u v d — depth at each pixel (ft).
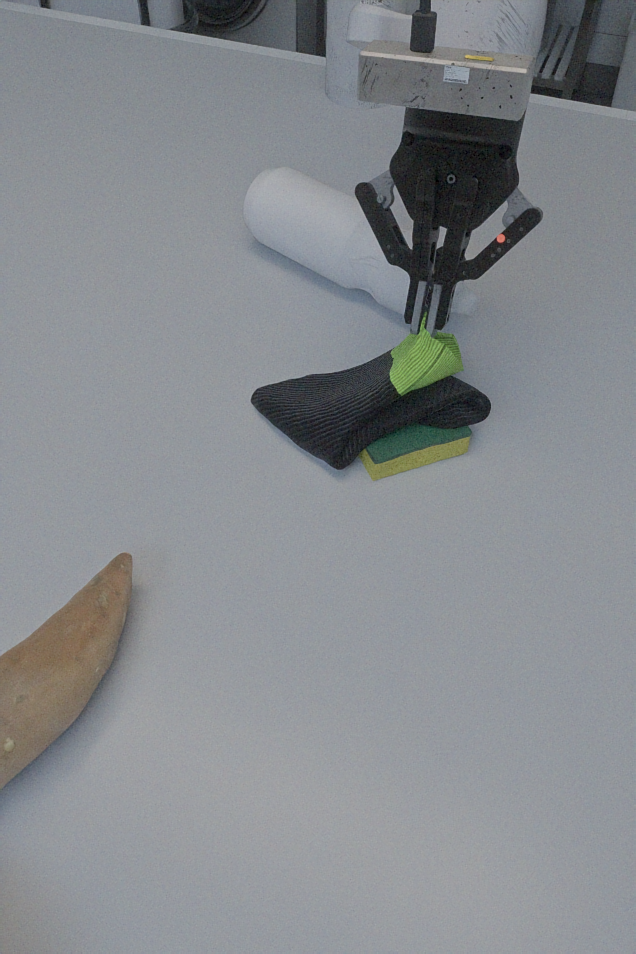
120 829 1.335
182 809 1.358
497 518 1.778
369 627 1.593
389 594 1.644
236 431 1.942
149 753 1.420
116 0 5.761
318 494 1.816
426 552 1.715
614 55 9.045
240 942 1.229
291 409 1.909
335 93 3.076
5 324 2.197
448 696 1.499
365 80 1.353
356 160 2.818
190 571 1.674
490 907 1.266
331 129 2.967
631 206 2.643
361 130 2.965
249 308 2.259
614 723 1.469
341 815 1.355
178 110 3.051
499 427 1.964
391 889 1.281
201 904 1.263
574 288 2.342
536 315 2.256
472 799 1.375
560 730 1.458
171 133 2.930
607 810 1.366
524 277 2.374
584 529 1.761
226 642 1.567
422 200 1.638
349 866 1.302
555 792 1.385
